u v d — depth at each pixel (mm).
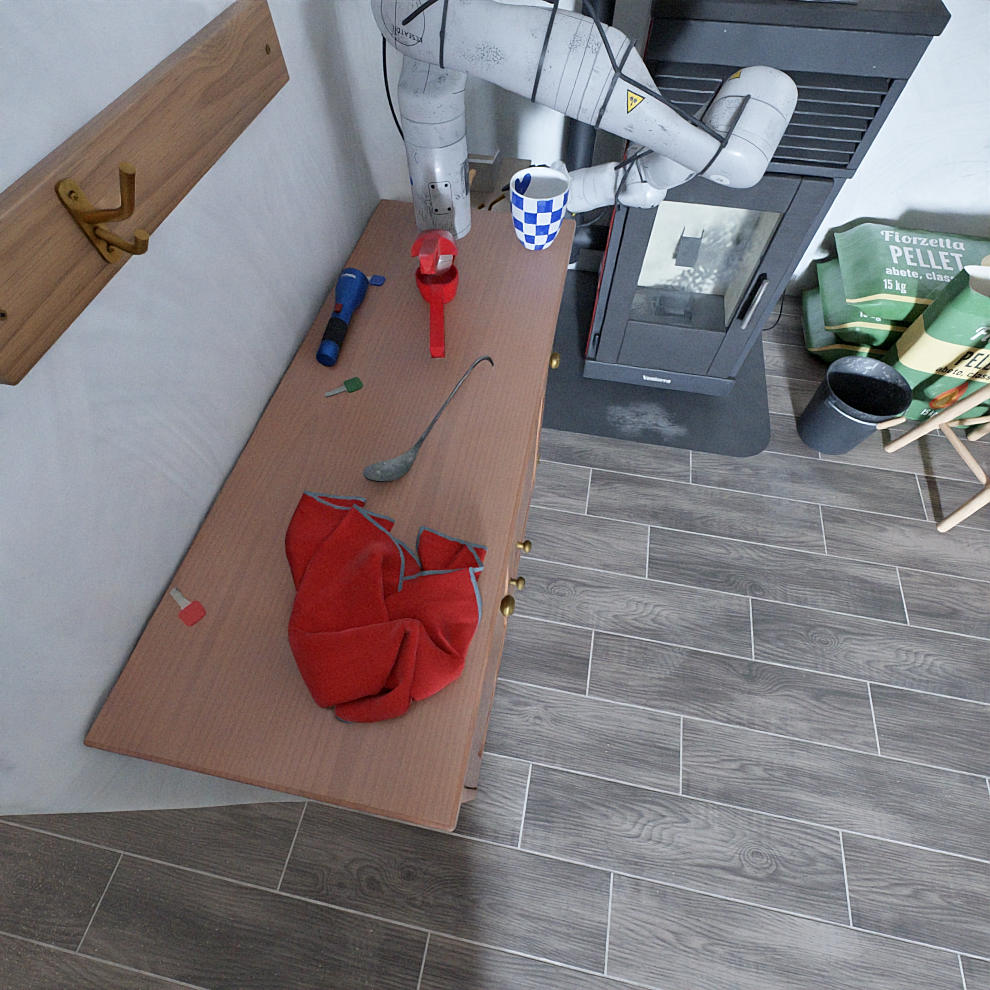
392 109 742
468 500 590
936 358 1511
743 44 959
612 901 1076
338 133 736
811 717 1255
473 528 572
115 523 467
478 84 1437
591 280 2092
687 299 1647
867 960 1027
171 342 498
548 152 1769
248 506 588
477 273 797
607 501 1567
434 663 469
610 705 1272
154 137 421
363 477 607
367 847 1126
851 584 1429
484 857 1116
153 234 461
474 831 1140
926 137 1530
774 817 1151
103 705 481
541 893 1083
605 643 1349
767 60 971
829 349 1783
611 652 1337
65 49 362
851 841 1128
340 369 695
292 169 652
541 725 1249
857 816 1151
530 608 1398
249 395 638
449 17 576
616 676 1306
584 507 1557
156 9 426
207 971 1023
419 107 674
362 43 763
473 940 1045
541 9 571
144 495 495
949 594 1413
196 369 539
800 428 1678
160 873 1104
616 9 1422
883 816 1151
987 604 1398
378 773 450
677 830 1139
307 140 670
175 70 430
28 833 1141
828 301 1773
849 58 947
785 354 1879
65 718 454
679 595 1415
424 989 1008
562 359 1868
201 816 1156
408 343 720
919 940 1042
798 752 1217
